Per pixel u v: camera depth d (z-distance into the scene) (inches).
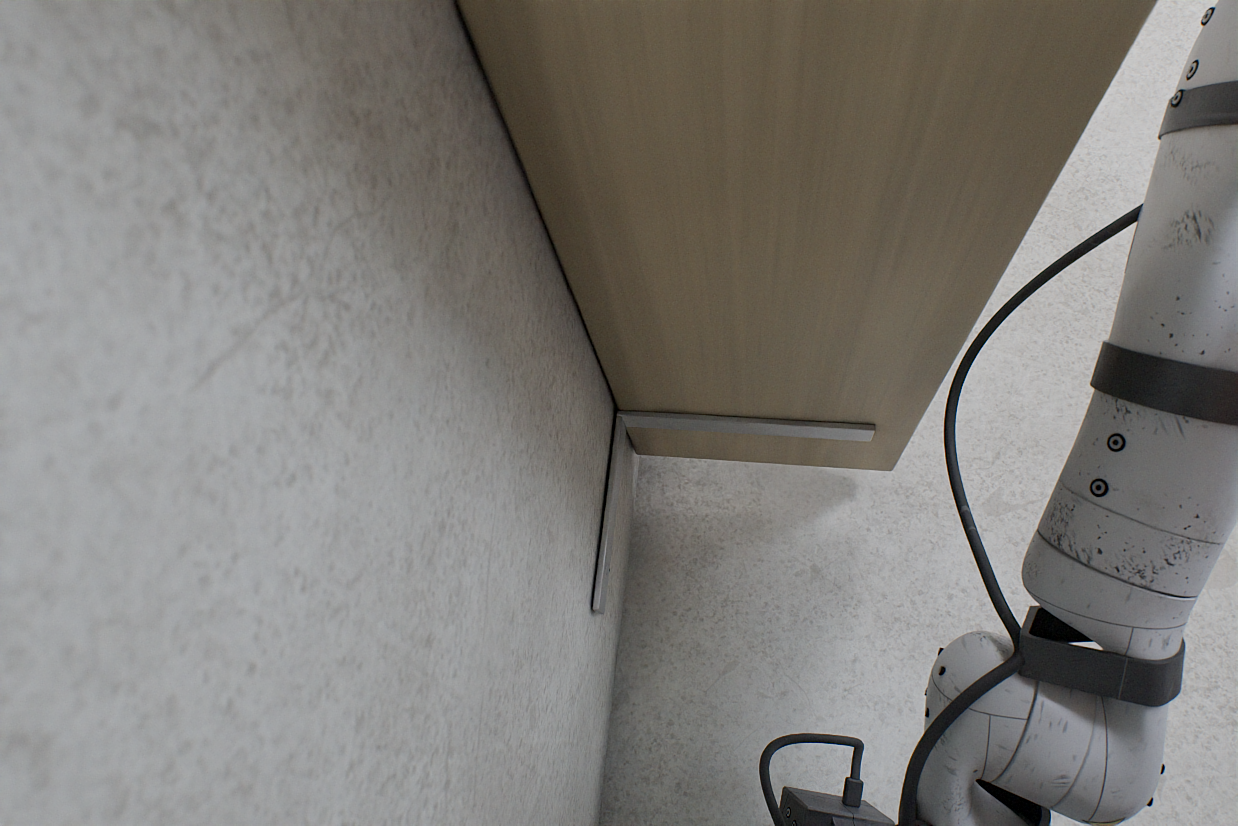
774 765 25.90
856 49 10.78
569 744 20.95
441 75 10.73
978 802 16.71
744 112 12.11
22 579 5.02
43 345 5.07
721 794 25.80
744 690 26.80
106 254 5.51
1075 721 14.86
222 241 6.66
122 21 5.53
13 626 4.97
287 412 7.70
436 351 11.09
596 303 18.26
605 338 19.91
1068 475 14.97
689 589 28.19
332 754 8.92
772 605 27.64
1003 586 26.88
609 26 10.88
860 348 18.88
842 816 21.99
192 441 6.44
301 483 8.01
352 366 8.86
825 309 17.36
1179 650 14.47
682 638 27.65
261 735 7.59
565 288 17.84
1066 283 30.34
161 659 6.24
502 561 14.52
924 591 27.15
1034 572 15.21
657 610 28.09
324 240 8.17
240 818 7.34
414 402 10.49
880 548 27.84
